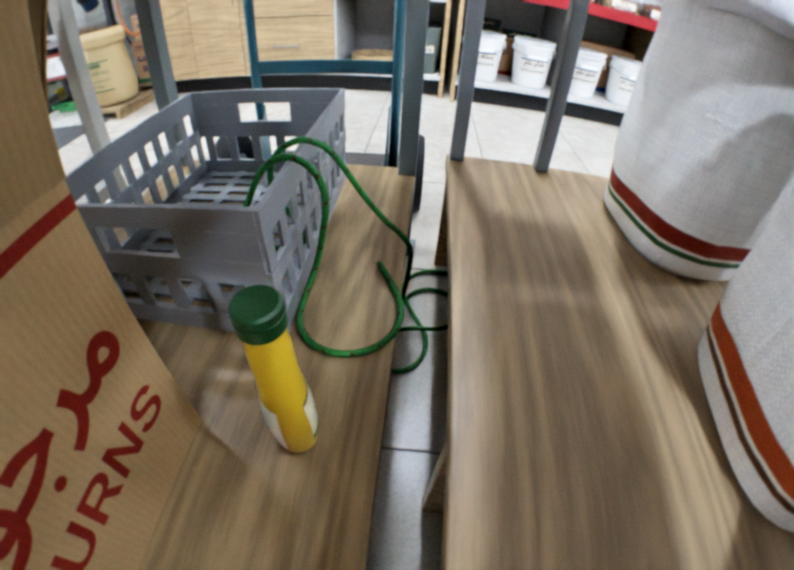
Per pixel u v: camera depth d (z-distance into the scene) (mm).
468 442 282
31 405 153
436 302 744
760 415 214
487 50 1566
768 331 220
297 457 326
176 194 624
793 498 177
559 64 511
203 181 688
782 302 209
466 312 384
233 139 673
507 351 348
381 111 1592
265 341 234
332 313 458
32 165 137
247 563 254
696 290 421
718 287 428
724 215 346
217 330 431
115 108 1593
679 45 330
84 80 546
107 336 214
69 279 178
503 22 1888
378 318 455
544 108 1732
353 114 1546
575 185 609
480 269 433
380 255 541
